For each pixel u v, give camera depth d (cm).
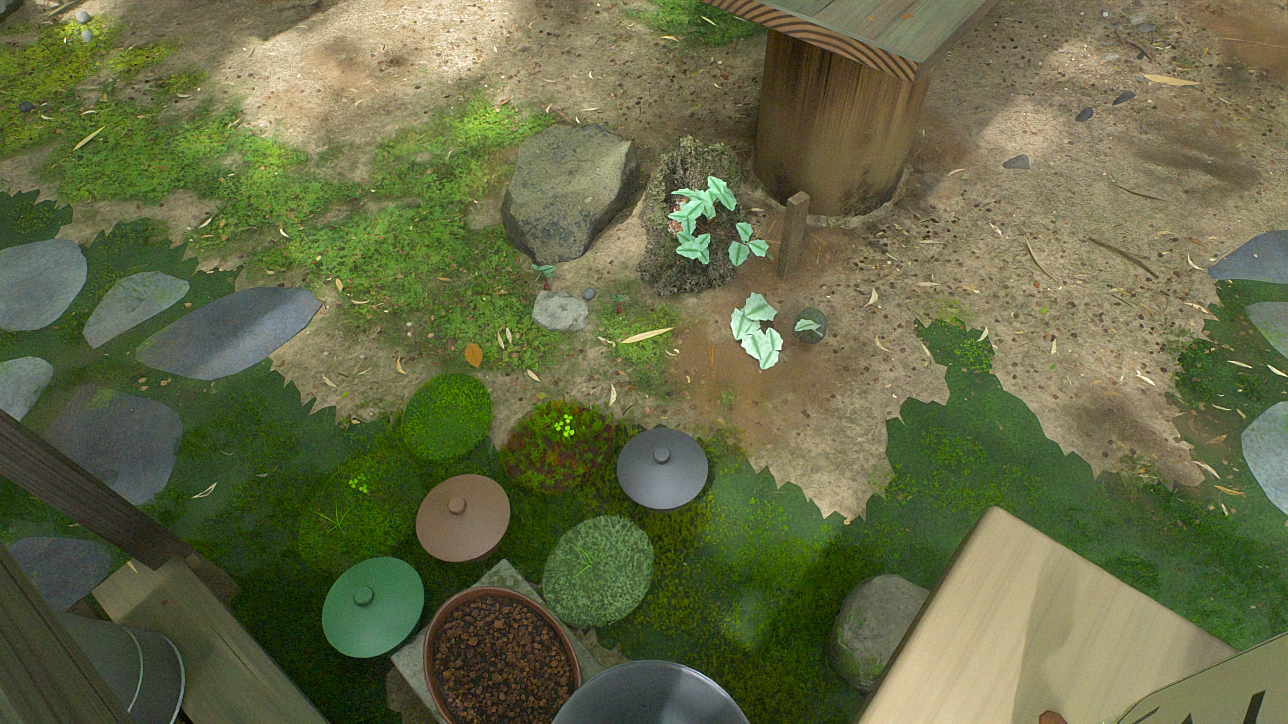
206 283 125.7
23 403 112.4
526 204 117.8
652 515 98.7
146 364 116.1
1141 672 16.7
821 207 127.3
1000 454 102.4
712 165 114.4
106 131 151.2
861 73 106.5
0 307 123.9
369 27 170.8
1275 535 94.6
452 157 143.6
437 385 109.3
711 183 110.7
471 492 93.2
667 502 92.4
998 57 156.3
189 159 145.7
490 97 154.2
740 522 97.8
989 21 164.4
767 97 121.1
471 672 81.5
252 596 94.3
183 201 138.3
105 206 138.2
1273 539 94.3
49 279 127.3
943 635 17.3
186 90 159.2
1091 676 16.7
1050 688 16.6
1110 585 17.9
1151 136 140.4
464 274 125.7
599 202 121.8
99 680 26.4
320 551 94.8
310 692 86.6
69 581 96.0
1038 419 105.6
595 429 102.4
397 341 117.9
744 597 92.1
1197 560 93.0
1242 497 97.7
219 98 156.9
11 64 166.4
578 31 167.2
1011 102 147.5
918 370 111.2
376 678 88.0
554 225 121.3
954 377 110.0
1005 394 108.2
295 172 142.3
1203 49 155.9
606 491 100.2
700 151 112.6
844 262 124.2
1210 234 125.3
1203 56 154.4
